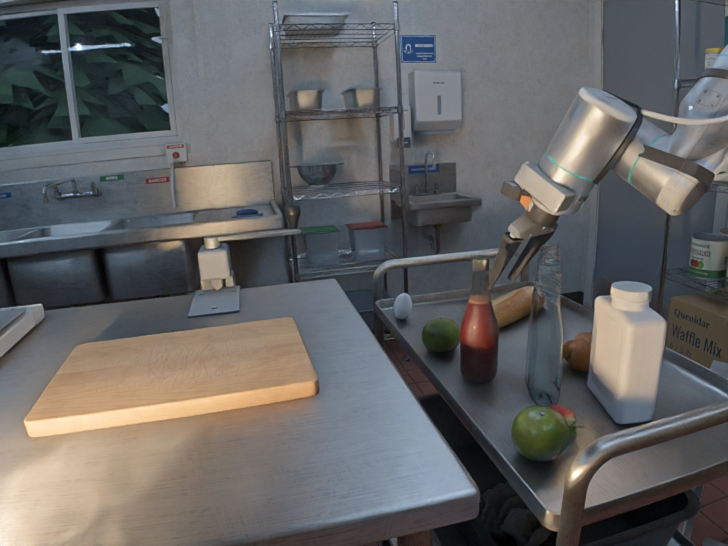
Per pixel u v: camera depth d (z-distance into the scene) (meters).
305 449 0.510
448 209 2.716
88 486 0.455
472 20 2.849
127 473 0.476
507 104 3.026
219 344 0.740
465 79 2.929
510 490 0.929
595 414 0.692
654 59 2.541
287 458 0.496
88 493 0.445
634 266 2.920
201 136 2.676
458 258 1.203
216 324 0.888
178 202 2.684
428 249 3.142
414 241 3.107
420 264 1.186
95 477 0.469
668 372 0.792
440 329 0.905
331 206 2.936
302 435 0.535
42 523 0.403
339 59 2.740
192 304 0.993
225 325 0.819
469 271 3.245
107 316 0.959
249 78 2.658
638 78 2.683
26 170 2.504
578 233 3.369
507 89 3.002
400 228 3.066
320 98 2.405
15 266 2.050
